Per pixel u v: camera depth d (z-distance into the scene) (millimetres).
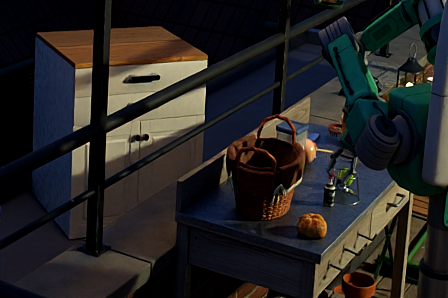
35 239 5678
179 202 3605
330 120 4994
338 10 5331
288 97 8329
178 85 3937
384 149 2977
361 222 3800
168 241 3664
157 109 5808
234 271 3563
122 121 3592
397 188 4161
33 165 3163
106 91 3480
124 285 3360
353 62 3176
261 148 3817
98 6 3424
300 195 3820
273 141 3825
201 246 3613
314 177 3991
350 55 3198
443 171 2997
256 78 8750
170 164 5896
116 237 3664
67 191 5714
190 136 4074
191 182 3656
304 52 9606
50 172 5947
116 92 5685
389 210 4100
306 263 3420
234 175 3618
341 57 3212
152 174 5858
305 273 3426
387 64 5963
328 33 3285
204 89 5916
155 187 5879
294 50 9647
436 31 3143
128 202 5821
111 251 3560
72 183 5657
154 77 5725
